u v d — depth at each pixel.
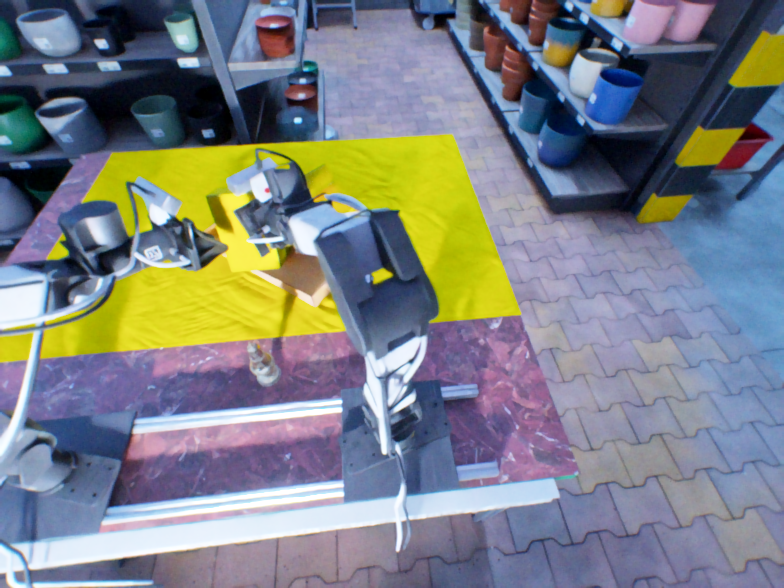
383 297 0.366
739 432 1.505
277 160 1.250
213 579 1.210
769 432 1.505
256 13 1.827
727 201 2.393
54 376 0.775
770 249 2.133
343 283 0.352
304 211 0.552
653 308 1.877
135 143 1.782
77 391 0.755
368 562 1.239
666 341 1.761
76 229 0.511
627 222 2.267
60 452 0.618
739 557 1.253
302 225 0.495
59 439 0.673
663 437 1.491
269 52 1.491
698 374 1.659
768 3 1.477
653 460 1.438
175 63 1.518
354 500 0.616
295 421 0.721
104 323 0.853
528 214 2.307
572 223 2.259
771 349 1.737
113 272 0.559
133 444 0.693
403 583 1.206
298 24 1.738
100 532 0.609
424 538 1.281
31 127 1.667
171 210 0.586
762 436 1.496
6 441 0.452
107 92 1.854
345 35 4.099
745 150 2.161
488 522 1.311
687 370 1.670
